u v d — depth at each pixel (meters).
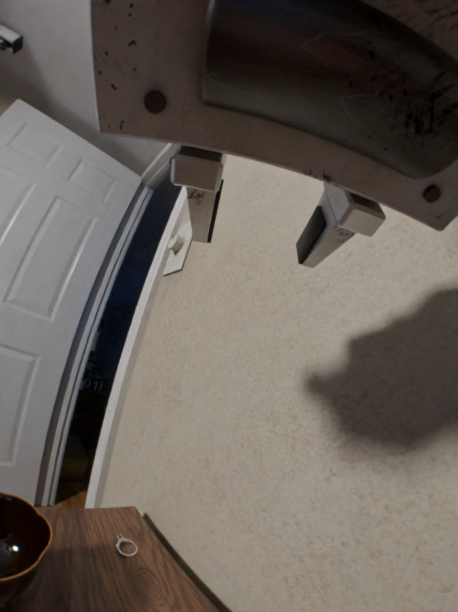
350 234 0.092
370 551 0.089
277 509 0.141
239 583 0.128
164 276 0.450
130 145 1.260
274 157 0.063
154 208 1.862
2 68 0.731
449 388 0.099
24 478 0.821
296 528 0.125
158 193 1.668
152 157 1.334
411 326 0.128
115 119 0.056
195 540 0.174
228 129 0.058
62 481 1.162
